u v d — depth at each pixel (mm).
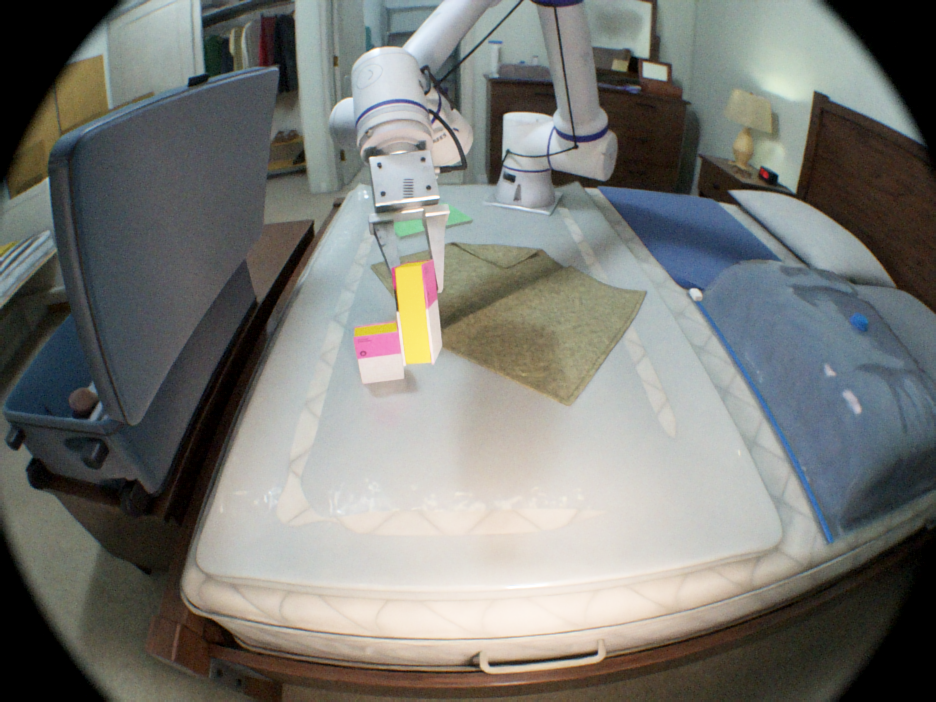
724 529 542
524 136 1253
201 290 698
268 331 1037
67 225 308
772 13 1446
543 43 2485
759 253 1245
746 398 745
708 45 2214
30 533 882
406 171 506
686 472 626
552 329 891
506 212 1376
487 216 1348
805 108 1505
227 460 638
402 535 557
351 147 731
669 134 2469
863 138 1117
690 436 681
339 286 1030
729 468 625
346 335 884
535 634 483
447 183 3198
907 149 866
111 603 808
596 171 1204
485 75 2452
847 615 768
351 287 1026
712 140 2510
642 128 2455
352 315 938
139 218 433
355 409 731
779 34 1473
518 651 529
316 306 966
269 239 1399
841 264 1064
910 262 1006
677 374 799
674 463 641
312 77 2555
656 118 2405
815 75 1336
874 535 495
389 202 496
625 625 474
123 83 2245
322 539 545
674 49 2440
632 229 1307
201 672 477
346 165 3136
